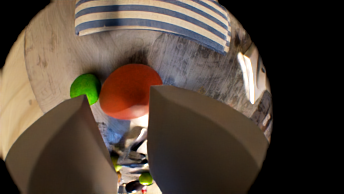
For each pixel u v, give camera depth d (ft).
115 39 0.301
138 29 0.268
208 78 0.375
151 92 0.168
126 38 0.298
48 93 0.476
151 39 0.296
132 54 0.343
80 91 0.308
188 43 0.285
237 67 0.284
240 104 0.445
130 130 0.682
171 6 0.175
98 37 0.291
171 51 0.321
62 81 0.424
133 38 0.298
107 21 0.224
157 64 0.366
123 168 1.441
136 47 0.323
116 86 0.265
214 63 0.316
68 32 0.254
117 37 0.295
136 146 0.746
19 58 0.219
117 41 0.307
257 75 0.195
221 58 0.288
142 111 0.296
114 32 0.280
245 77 0.300
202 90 0.416
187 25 0.217
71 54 0.330
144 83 0.256
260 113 1.448
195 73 0.371
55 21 0.192
